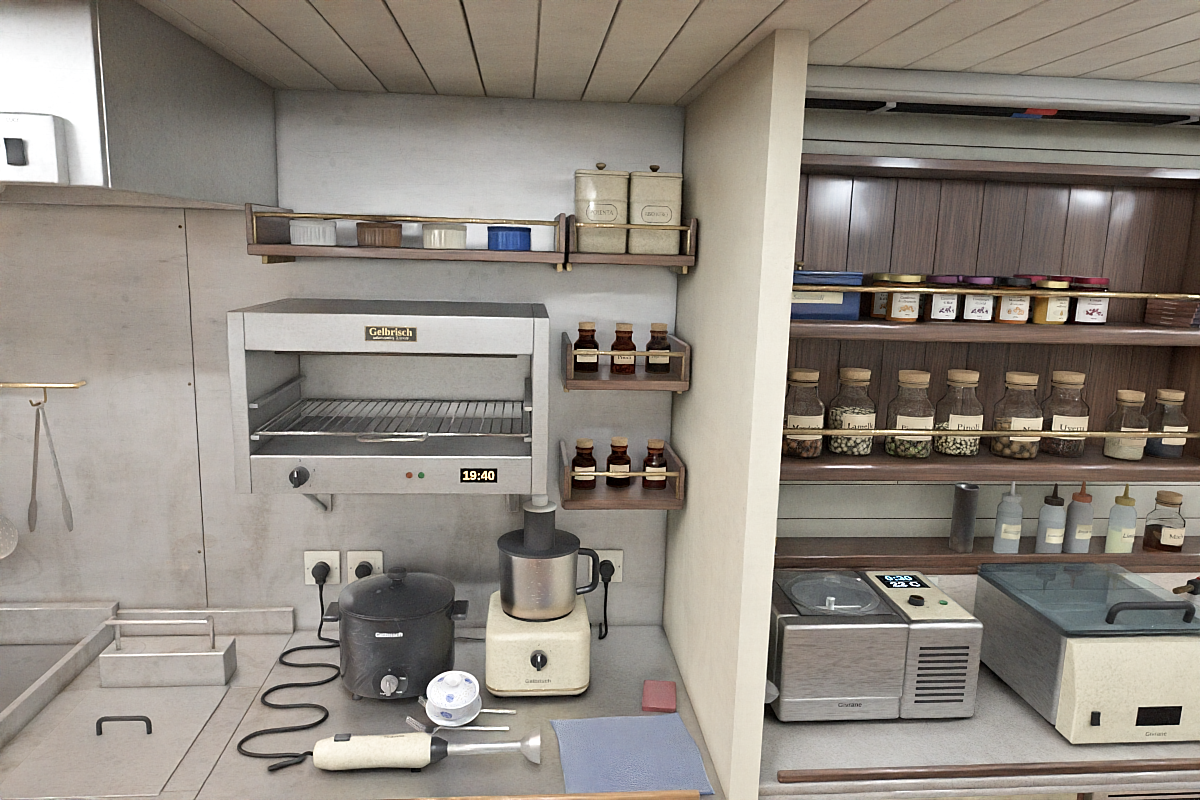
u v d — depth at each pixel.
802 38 1.234
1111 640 1.621
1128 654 1.610
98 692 1.743
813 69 1.452
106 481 1.948
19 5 1.047
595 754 1.580
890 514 2.264
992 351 2.094
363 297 1.926
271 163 1.817
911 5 1.095
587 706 1.748
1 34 1.050
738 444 1.413
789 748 1.586
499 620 1.792
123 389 1.915
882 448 2.060
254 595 2.028
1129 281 2.093
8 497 1.935
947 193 2.013
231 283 1.895
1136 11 1.094
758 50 1.319
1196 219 2.066
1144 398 2.153
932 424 1.956
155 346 1.904
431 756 1.507
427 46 1.402
